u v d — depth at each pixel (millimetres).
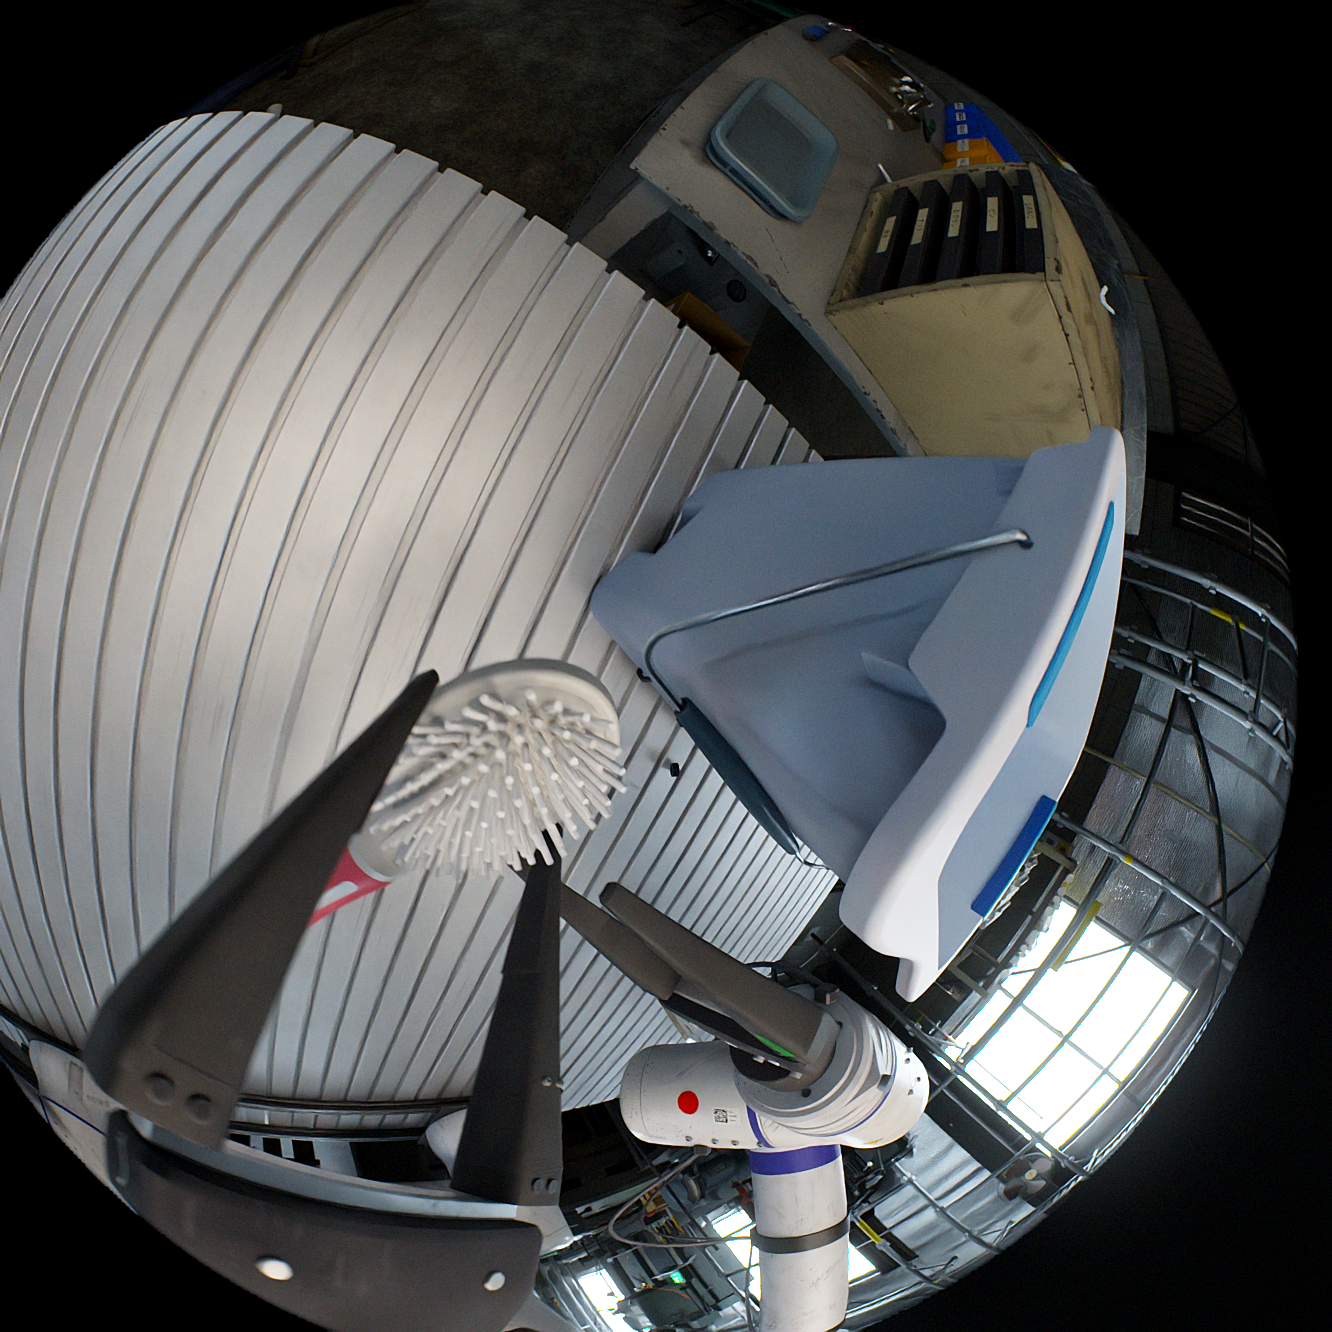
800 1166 285
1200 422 1247
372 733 107
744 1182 1952
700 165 282
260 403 247
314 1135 502
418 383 299
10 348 105
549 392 331
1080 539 111
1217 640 1546
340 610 323
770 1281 197
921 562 149
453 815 152
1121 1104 913
